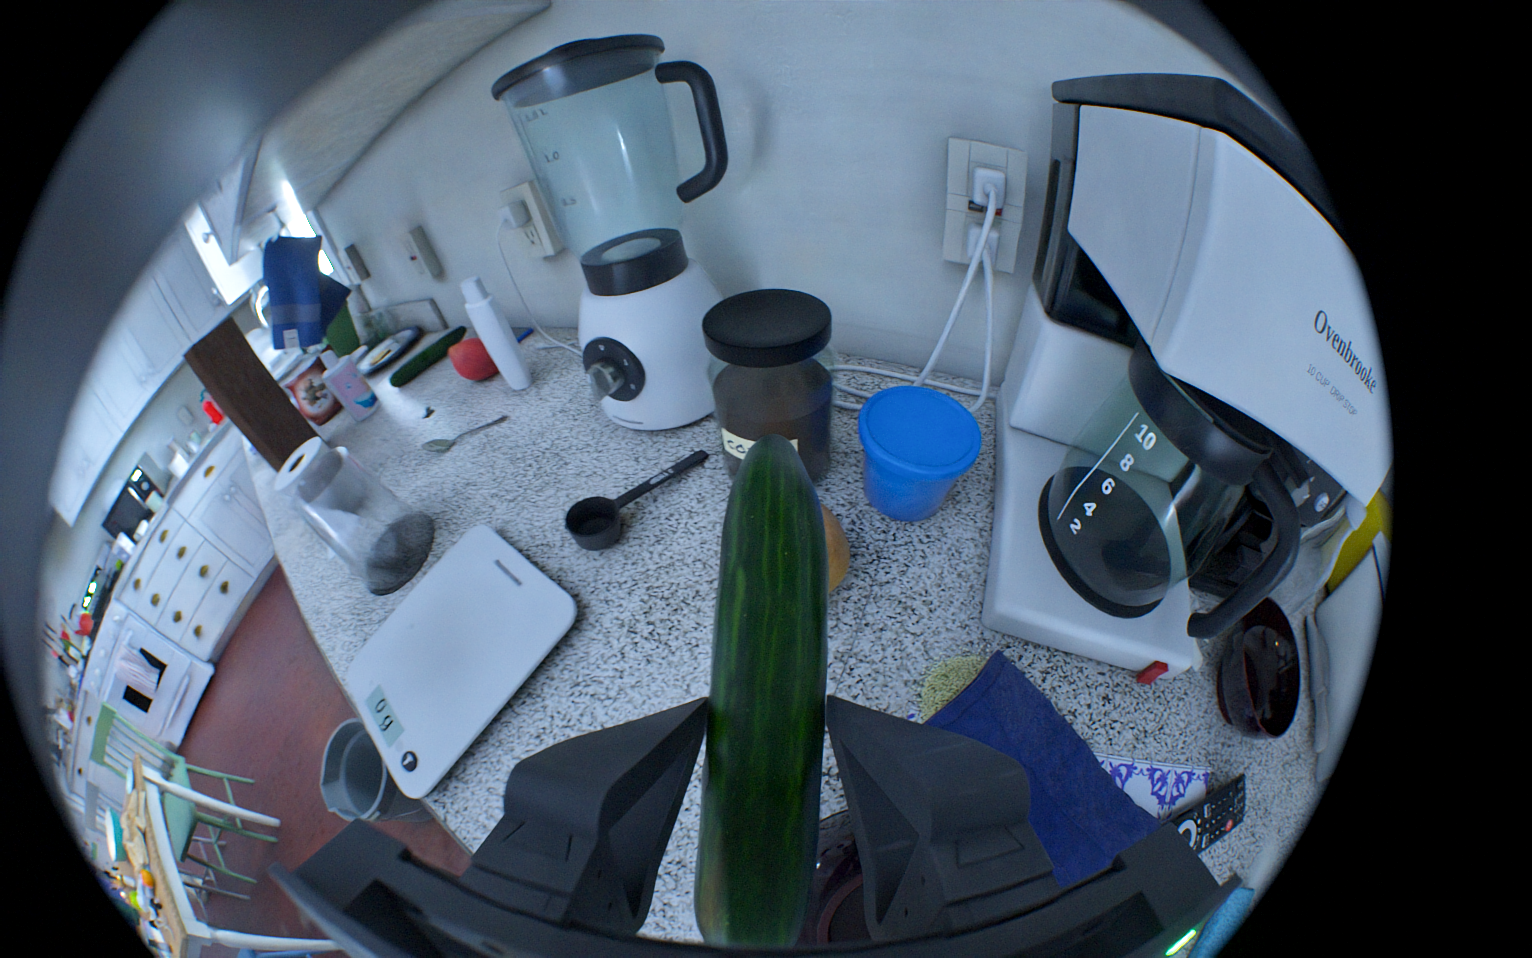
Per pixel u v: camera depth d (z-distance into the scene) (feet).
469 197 1.779
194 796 1.606
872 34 0.638
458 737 0.812
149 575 3.277
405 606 1.104
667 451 1.389
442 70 1.076
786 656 0.366
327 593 1.289
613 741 0.266
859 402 1.361
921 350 1.375
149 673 2.841
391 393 2.355
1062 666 0.665
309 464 1.373
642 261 1.075
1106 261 0.375
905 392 1.008
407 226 2.171
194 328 3.916
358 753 2.978
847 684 0.804
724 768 0.330
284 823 2.726
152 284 2.679
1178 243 0.182
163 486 3.887
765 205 1.257
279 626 5.097
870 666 0.816
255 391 1.475
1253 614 0.360
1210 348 0.188
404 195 1.940
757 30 0.761
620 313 1.152
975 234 0.830
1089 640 0.593
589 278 1.157
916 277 1.183
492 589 1.088
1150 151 0.174
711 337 0.877
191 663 3.943
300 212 2.138
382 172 1.832
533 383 1.902
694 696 0.860
